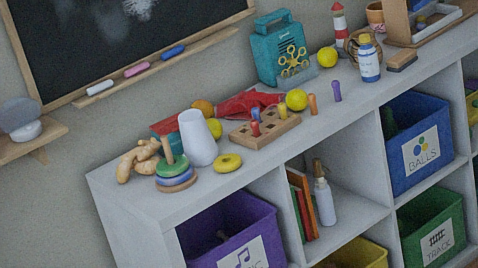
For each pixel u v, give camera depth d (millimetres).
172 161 2290
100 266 2612
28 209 2423
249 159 2345
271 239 2447
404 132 2652
